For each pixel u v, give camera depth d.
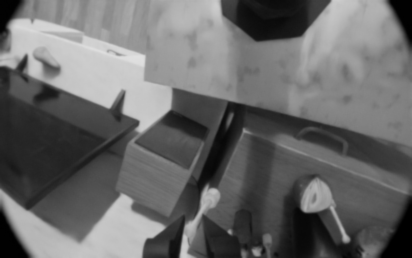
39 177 0.340
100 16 1.065
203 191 0.802
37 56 0.653
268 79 0.393
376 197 0.355
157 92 0.680
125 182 0.482
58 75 0.737
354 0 0.309
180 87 0.435
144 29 1.047
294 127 0.538
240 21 0.357
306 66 0.370
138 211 0.620
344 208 0.379
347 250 0.418
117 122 0.617
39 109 0.533
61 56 0.704
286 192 0.391
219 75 0.409
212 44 0.390
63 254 0.420
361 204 0.368
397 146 0.990
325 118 0.397
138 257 0.488
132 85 0.689
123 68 0.673
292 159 0.363
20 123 0.449
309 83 0.380
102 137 0.523
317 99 0.387
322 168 0.357
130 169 0.463
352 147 0.555
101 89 0.720
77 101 0.653
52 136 0.455
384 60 0.333
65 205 0.543
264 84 0.398
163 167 0.441
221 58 0.396
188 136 0.563
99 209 0.577
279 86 0.394
